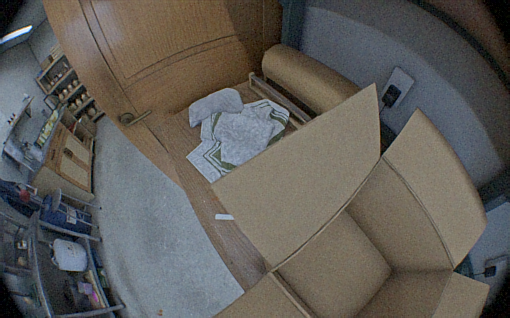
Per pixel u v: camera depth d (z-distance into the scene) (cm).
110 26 21.9
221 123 46.0
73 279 50.7
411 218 17.1
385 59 32.1
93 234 101.4
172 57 45.3
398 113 38.1
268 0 43.5
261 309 9.5
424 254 14.6
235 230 34.0
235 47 56.4
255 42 59.1
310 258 29.7
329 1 33.0
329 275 27.1
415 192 15.8
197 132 49.0
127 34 28.0
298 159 11.0
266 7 46.2
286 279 27.6
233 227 34.4
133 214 118.4
